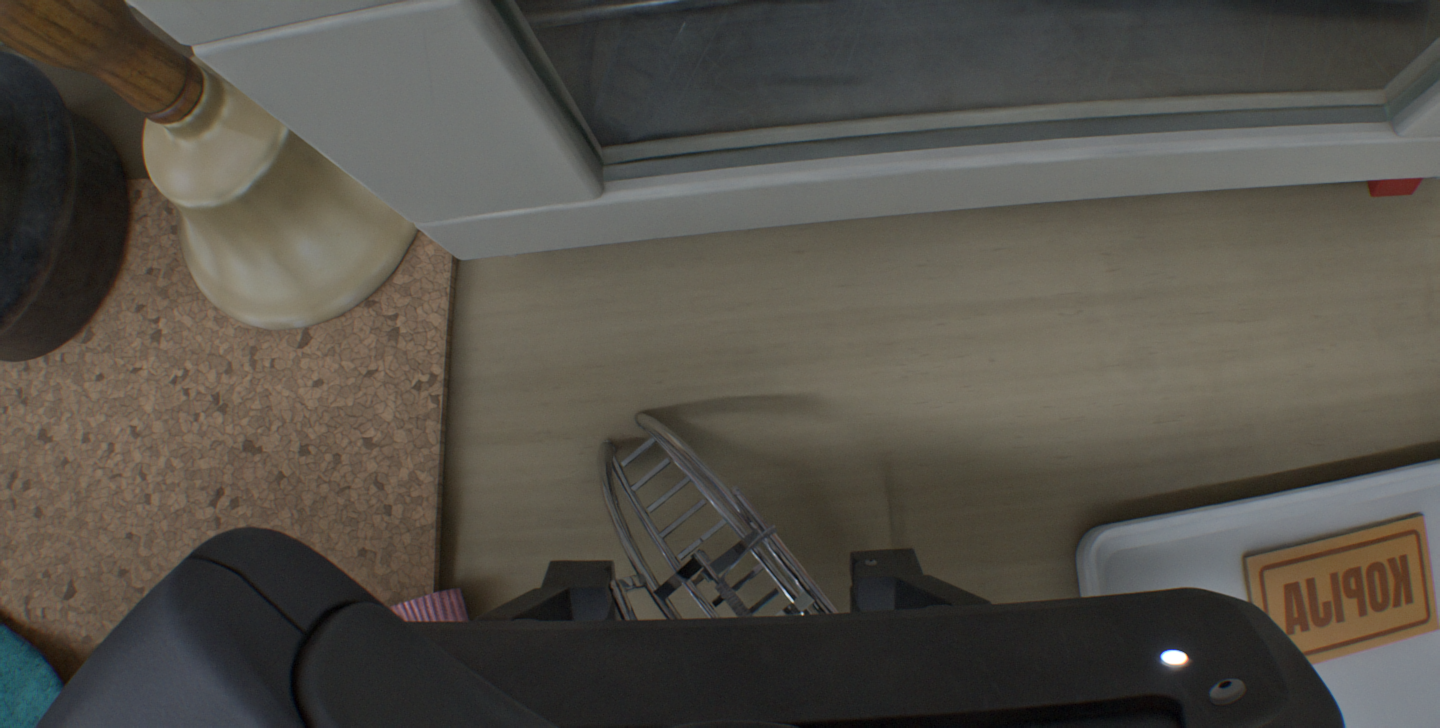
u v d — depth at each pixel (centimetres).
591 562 24.8
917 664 18.1
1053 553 27.3
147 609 7.5
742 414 28.7
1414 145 19.9
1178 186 22.3
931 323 28.6
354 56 13.8
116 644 7.5
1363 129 19.7
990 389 28.1
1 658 28.4
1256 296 27.8
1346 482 25.4
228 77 13.9
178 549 29.2
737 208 22.1
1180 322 27.9
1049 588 27.2
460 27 13.4
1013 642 18.6
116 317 30.6
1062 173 21.1
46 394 30.5
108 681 7.4
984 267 28.6
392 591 28.4
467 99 15.7
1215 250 28.1
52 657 29.2
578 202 21.1
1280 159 20.7
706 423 28.8
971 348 28.4
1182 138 20.1
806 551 28.0
